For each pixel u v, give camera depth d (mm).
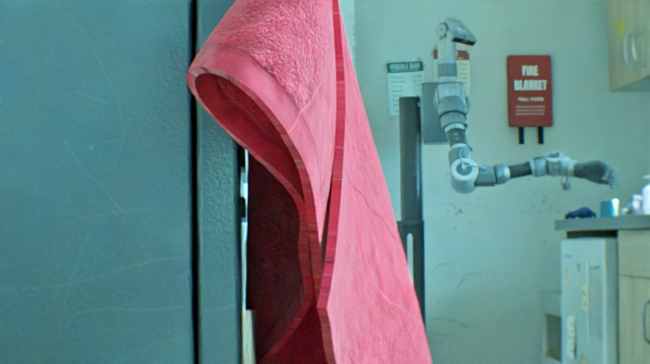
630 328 3653
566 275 4312
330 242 492
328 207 508
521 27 4986
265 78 459
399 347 581
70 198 513
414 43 4962
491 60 4969
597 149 4957
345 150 570
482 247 4905
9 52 517
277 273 598
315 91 477
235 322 514
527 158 4942
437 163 4925
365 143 603
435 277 4887
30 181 513
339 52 540
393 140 4926
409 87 4942
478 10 4984
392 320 583
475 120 4946
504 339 4878
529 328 4885
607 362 3827
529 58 4935
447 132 4356
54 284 510
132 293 511
